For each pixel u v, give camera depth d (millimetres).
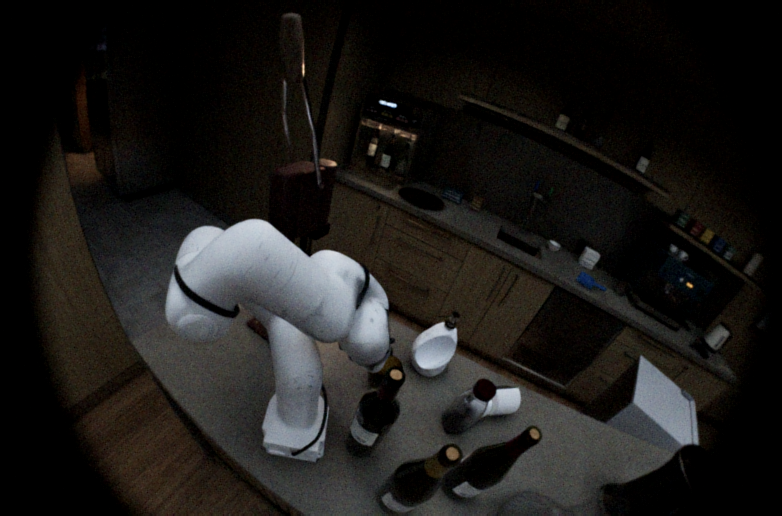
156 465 858
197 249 282
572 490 527
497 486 523
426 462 346
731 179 1262
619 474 572
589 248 1883
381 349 408
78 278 732
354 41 1599
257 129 1972
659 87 1311
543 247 1933
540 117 1787
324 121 1801
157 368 511
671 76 1226
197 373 549
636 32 1024
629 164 1623
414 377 748
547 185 1954
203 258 234
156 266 1836
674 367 1396
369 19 1584
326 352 735
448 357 745
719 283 1527
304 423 464
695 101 1218
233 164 2246
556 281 1574
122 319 1362
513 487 525
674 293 1528
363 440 463
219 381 557
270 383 604
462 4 1638
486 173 2123
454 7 1670
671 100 1304
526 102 1785
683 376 1379
